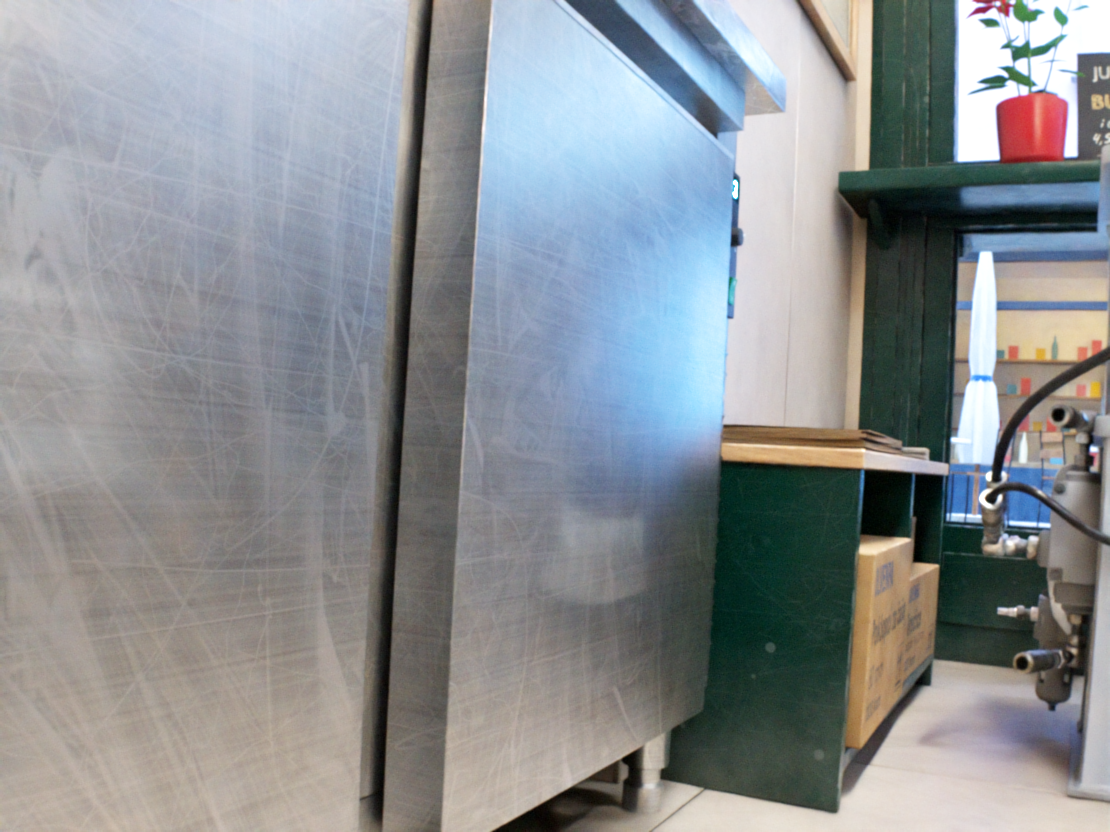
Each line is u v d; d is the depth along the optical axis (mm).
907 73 2272
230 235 456
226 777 466
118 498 407
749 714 1227
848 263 2286
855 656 1216
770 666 1218
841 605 1182
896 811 1185
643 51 915
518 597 707
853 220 2329
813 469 1205
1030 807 1204
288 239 490
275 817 496
